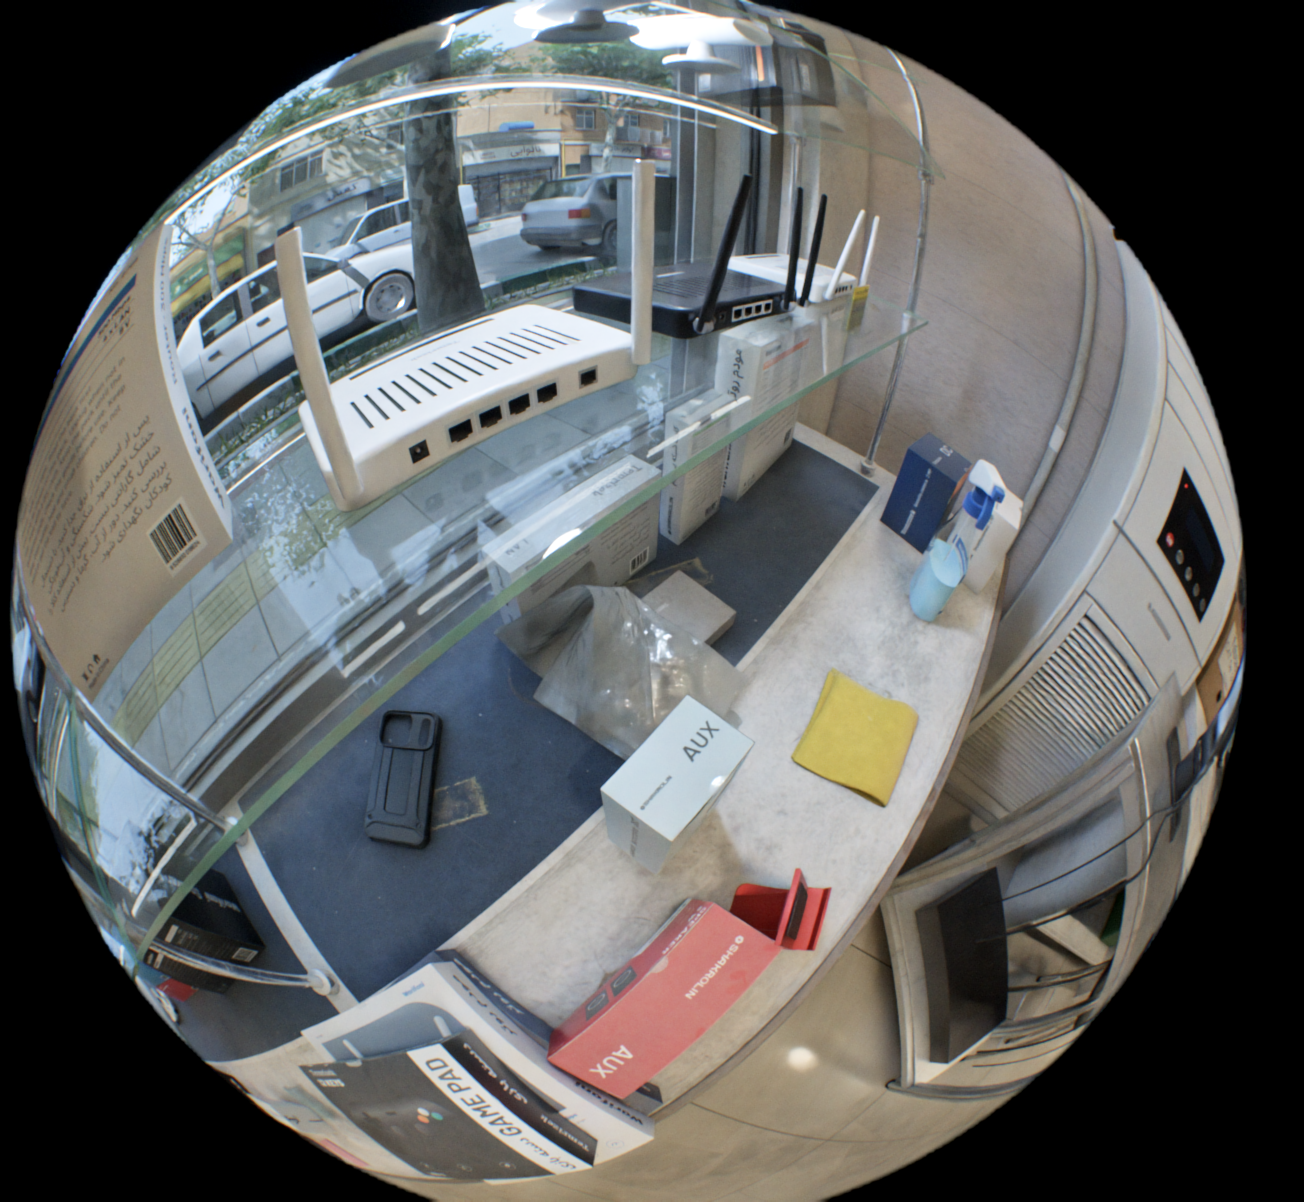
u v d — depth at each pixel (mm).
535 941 365
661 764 309
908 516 657
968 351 709
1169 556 296
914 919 773
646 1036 238
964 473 570
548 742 495
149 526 139
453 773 469
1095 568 491
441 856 412
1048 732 722
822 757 476
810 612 598
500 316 290
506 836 431
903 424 970
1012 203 295
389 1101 115
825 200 269
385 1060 146
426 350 257
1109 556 451
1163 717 237
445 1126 110
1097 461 531
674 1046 234
